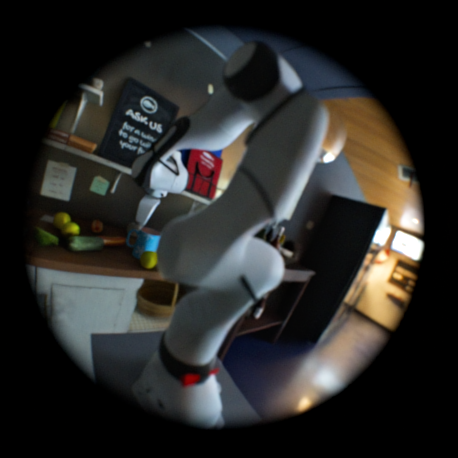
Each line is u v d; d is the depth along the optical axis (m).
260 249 0.311
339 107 1.513
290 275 1.570
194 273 0.243
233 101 0.358
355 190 2.947
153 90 0.841
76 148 0.621
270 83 0.235
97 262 0.584
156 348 0.445
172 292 1.190
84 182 0.824
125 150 0.809
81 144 0.633
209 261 0.243
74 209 0.835
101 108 0.754
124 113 0.778
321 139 0.245
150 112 0.855
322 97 1.218
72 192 0.806
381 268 4.203
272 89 0.248
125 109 0.778
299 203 1.993
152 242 0.745
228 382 0.425
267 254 0.315
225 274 0.263
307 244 2.468
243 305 0.305
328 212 2.377
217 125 0.395
